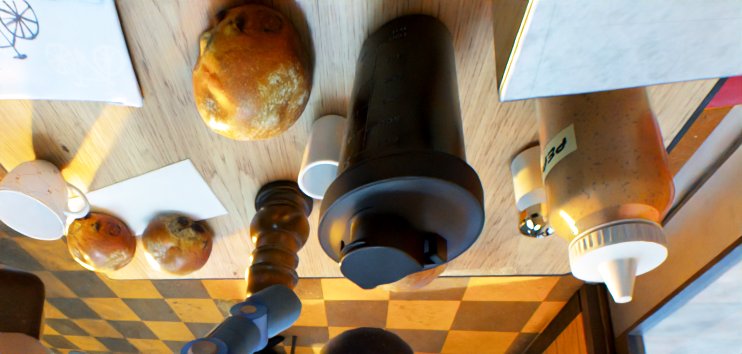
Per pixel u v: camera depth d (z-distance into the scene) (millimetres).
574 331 1702
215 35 319
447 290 1868
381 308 2115
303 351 2804
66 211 512
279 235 466
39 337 72
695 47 159
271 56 315
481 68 334
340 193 259
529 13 160
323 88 374
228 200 529
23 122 476
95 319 2990
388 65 291
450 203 242
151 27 354
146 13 344
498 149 395
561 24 161
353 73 357
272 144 439
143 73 393
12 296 64
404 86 275
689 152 1105
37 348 66
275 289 184
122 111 437
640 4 151
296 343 2707
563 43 166
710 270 1112
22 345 65
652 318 1345
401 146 252
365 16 317
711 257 1103
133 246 635
